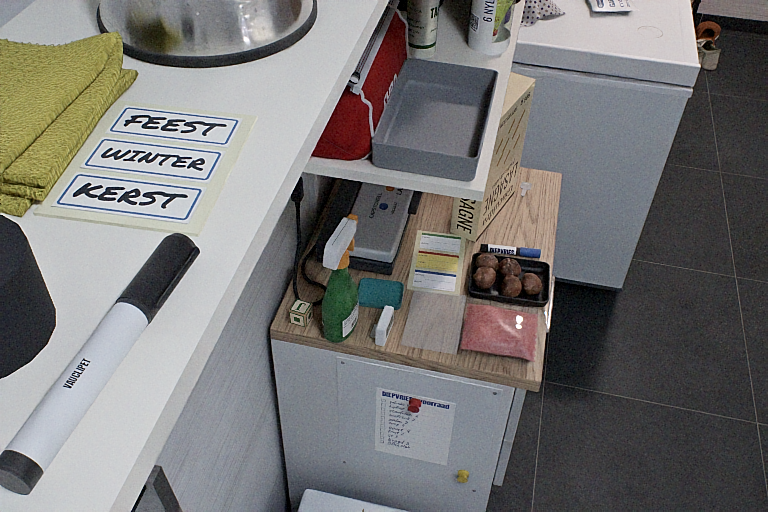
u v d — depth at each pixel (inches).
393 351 52.49
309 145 18.43
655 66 76.73
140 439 12.04
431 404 55.16
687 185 117.77
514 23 55.22
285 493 71.07
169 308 14.04
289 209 55.71
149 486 26.28
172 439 41.21
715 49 142.63
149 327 13.70
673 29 81.26
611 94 79.88
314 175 59.19
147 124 18.05
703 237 109.15
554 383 89.85
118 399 12.57
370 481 64.82
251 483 58.66
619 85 78.91
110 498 11.30
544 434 84.75
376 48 42.87
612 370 91.45
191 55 19.97
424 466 61.05
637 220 89.99
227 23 19.78
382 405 56.64
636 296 100.40
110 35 18.70
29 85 17.84
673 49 78.11
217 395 47.22
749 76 141.98
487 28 50.59
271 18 20.37
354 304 51.89
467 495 62.77
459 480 60.06
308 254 58.83
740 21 153.35
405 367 53.18
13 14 22.84
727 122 130.68
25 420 12.24
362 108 40.33
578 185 88.55
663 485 80.57
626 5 82.89
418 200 60.97
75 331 13.59
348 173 42.46
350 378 55.32
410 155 41.16
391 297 55.99
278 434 64.40
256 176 16.93
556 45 78.06
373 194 60.87
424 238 60.66
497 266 57.35
